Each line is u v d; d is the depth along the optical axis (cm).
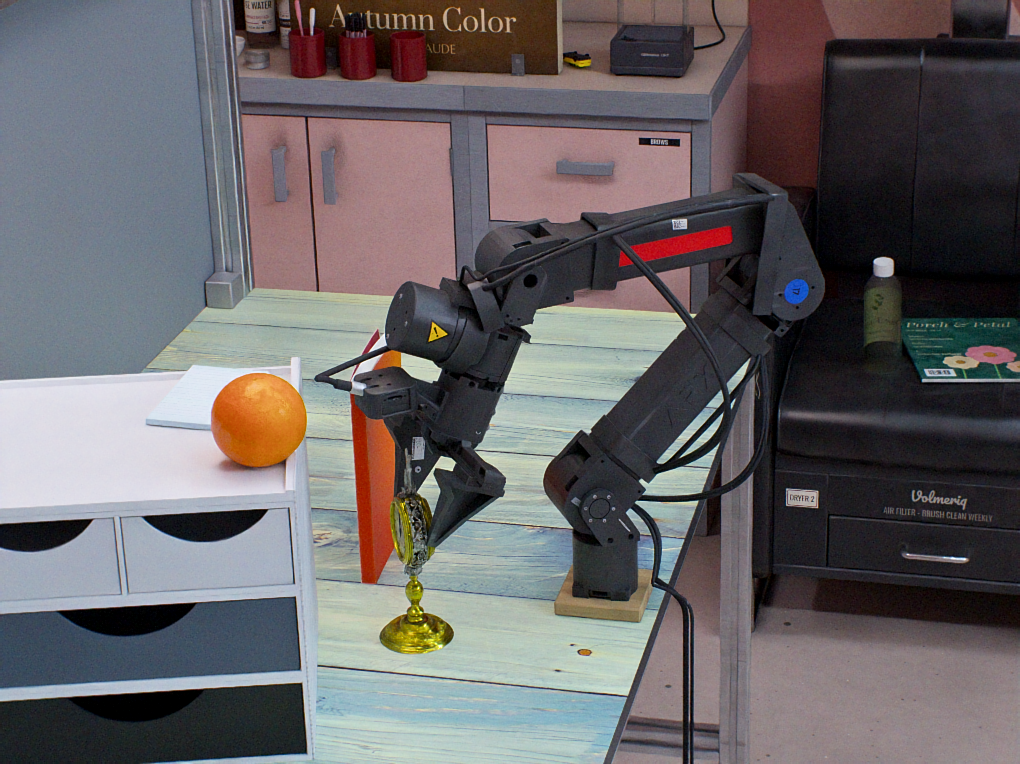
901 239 378.1
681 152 370.6
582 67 381.6
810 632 364.6
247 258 287.5
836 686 348.7
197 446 184.5
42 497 176.3
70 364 245.5
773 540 353.8
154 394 195.0
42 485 178.4
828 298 383.2
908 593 375.9
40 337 237.6
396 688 195.9
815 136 411.3
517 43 376.5
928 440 336.6
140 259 262.7
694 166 370.8
